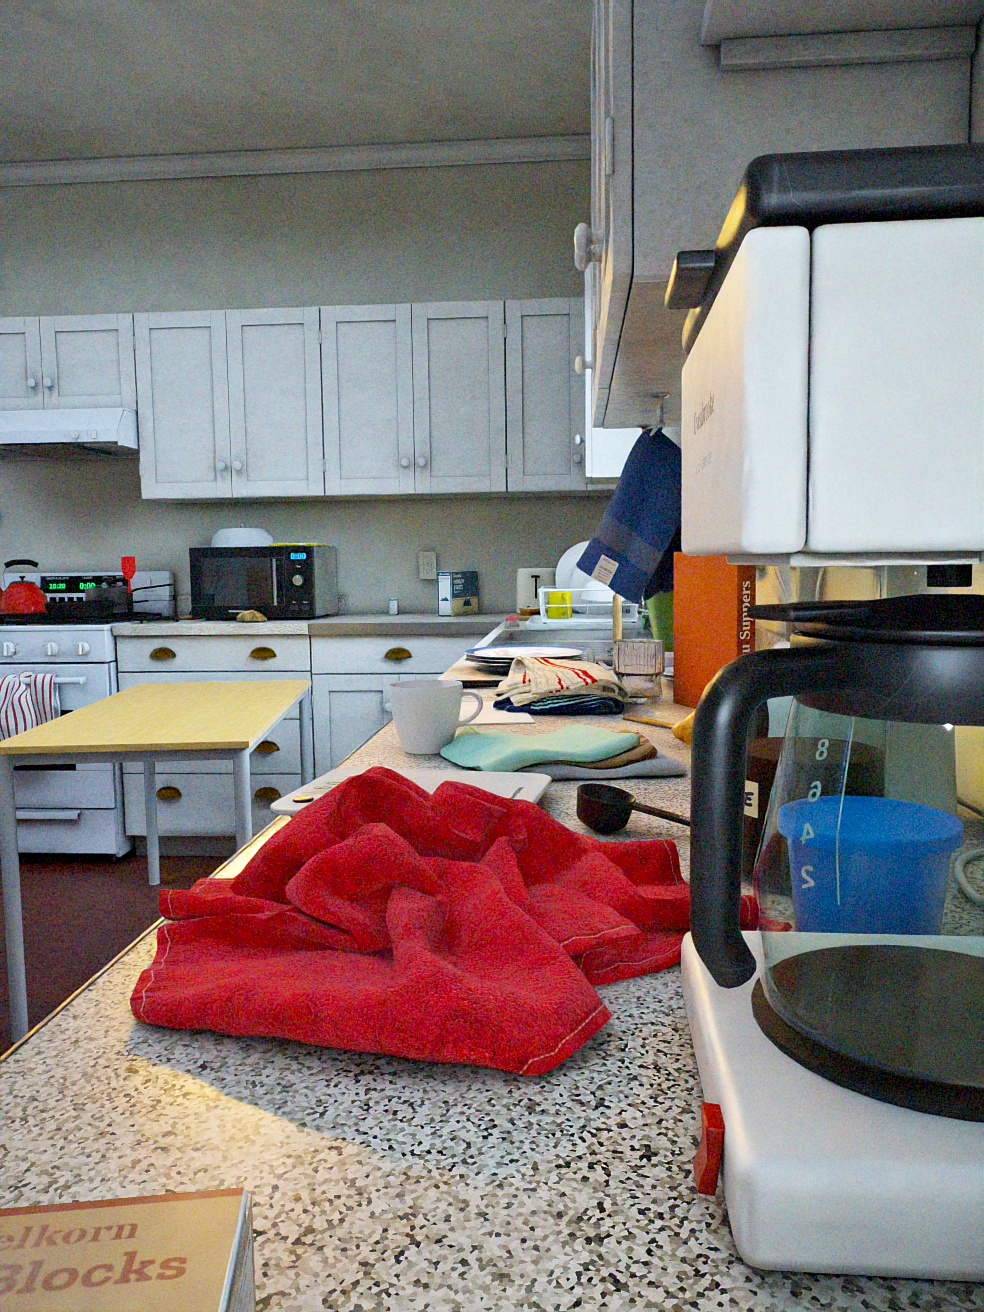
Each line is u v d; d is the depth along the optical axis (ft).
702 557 4.592
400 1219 1.084
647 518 5.726
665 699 5.047
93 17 9.952
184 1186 1.146
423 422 12.476
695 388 1.311
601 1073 1.385
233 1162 1.191
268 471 12.723
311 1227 1.072
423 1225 1.073
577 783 3.181
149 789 11.344
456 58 10.862
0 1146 1.230
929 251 0.865
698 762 1.058
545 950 1.603
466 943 1.690
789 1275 0.991
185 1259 0.790
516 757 3.197
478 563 13.637
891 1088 1.073
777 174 0.872
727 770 1.044
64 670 11.972
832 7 2.726
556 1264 1.011
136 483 13.929
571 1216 1.085
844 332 0.878
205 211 13.510
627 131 2.982
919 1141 0.995
